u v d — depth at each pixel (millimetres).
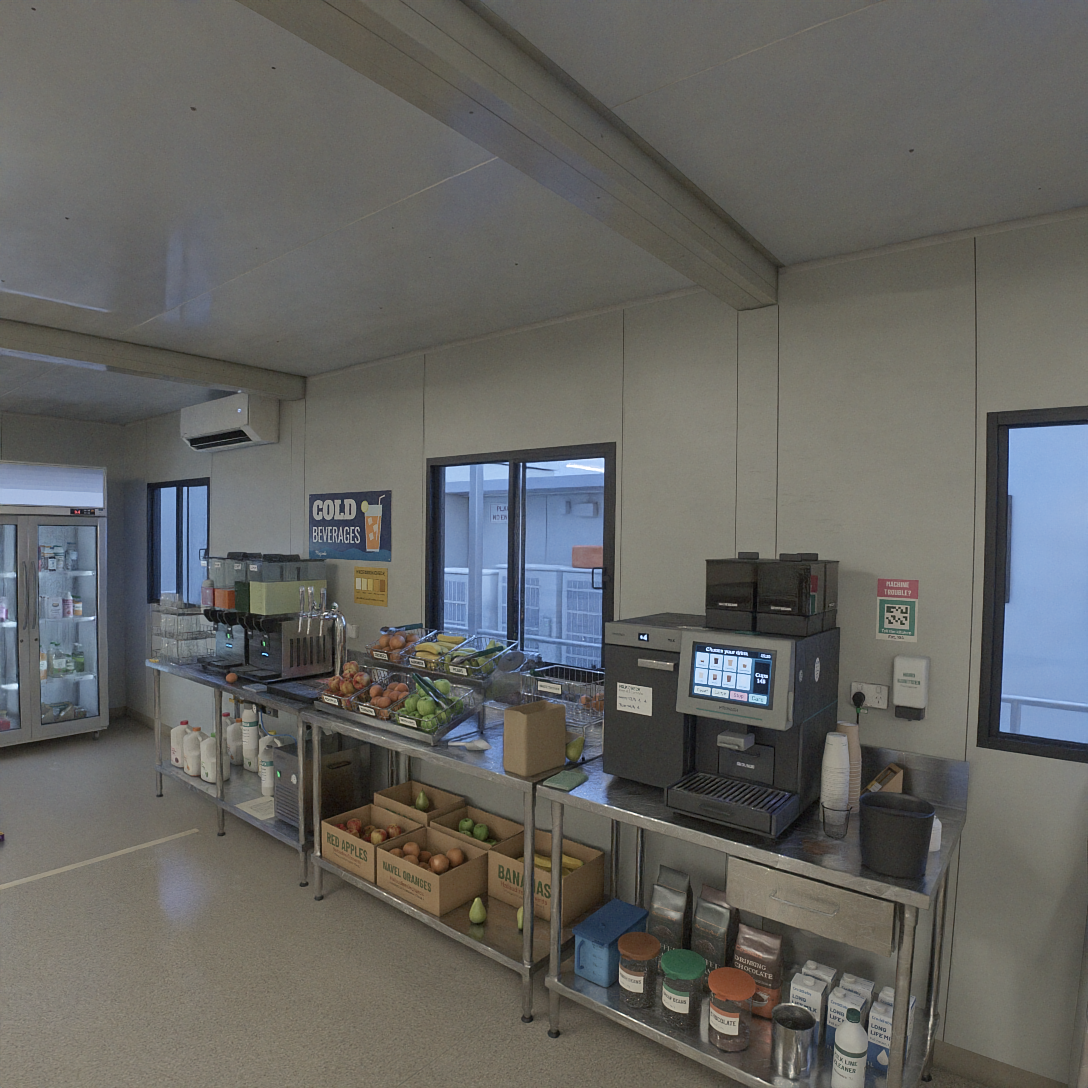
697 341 2649
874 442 2254
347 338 3443
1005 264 2002
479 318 3110
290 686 3568
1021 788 1991
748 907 1830
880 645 2248
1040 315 1949
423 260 2439
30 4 1163
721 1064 1907
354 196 1962
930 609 2153
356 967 2678
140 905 3060
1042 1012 1939
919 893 1568
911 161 1698
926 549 2159
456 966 2705
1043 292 1942
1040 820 1959
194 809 4194
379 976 2626
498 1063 2179
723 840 1880
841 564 2326
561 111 1438
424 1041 2273
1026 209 1913
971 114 1482
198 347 3596
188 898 3146
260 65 1375
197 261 2431
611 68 1391
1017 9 1154
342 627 3489
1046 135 1538
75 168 1758
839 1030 1781
